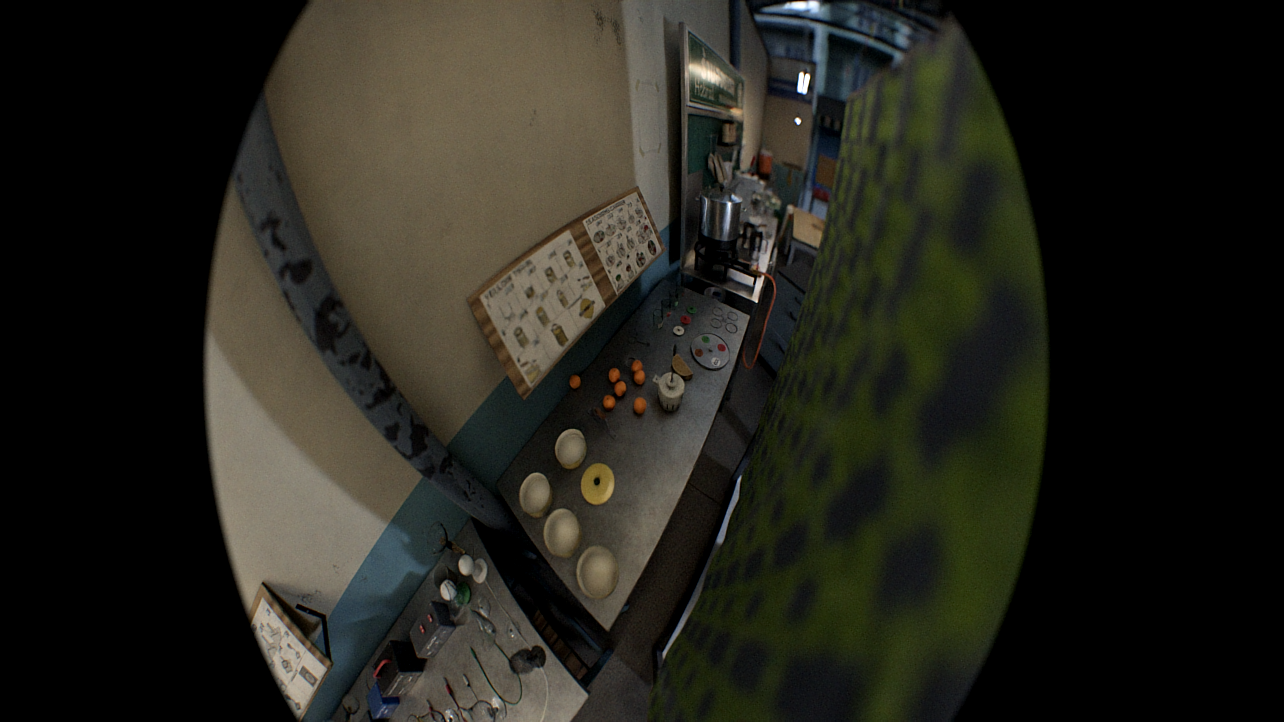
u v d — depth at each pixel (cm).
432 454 53.7
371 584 40.6
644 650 101.7
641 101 92.5
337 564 29.0
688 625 49.4
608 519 79.9
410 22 17.1
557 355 81.3
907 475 7.3
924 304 7.7
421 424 51.3
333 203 20.7
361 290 33.0
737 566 37.9
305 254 15.3
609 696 86.1
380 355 41.4
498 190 58.7
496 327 67.1
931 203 6.4
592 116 75.4
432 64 27.2
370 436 41.4
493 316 66.4
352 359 29.1
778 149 394.7
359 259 30.6
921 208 7.9
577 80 63.0
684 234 147.6
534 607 118.1
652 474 88.5
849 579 9.2
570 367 116.5
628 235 106.1
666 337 132.7
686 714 18.6
